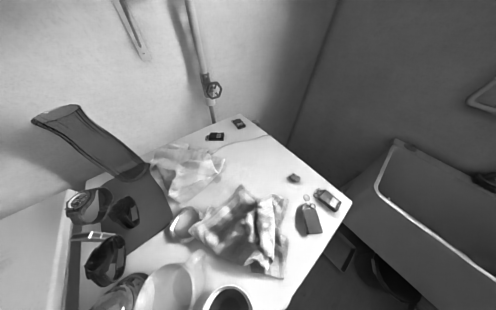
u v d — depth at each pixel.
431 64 0.433
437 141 0.515
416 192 0.592
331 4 0.525
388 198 0.695
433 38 0.402
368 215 0.475
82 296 0.180
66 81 0.223
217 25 0.330
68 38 0.195
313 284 0.847
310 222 0.268
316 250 0.244
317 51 0.692
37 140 0.242
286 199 0.311
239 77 0.493
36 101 0.212
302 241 0.254
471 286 0.300
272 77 0.608
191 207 0.279
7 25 0.154
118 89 0.284
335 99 0.788
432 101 0.475
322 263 0.930
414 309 0.630
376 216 0.446
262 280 0.211
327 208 0.302
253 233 0.223
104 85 0.264
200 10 0.286
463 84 0.398
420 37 0.422
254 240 0.220
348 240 1.002
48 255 0.209
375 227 0.476
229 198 0.308
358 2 0.496
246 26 0.378
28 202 0.290
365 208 0.470
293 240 0.255
